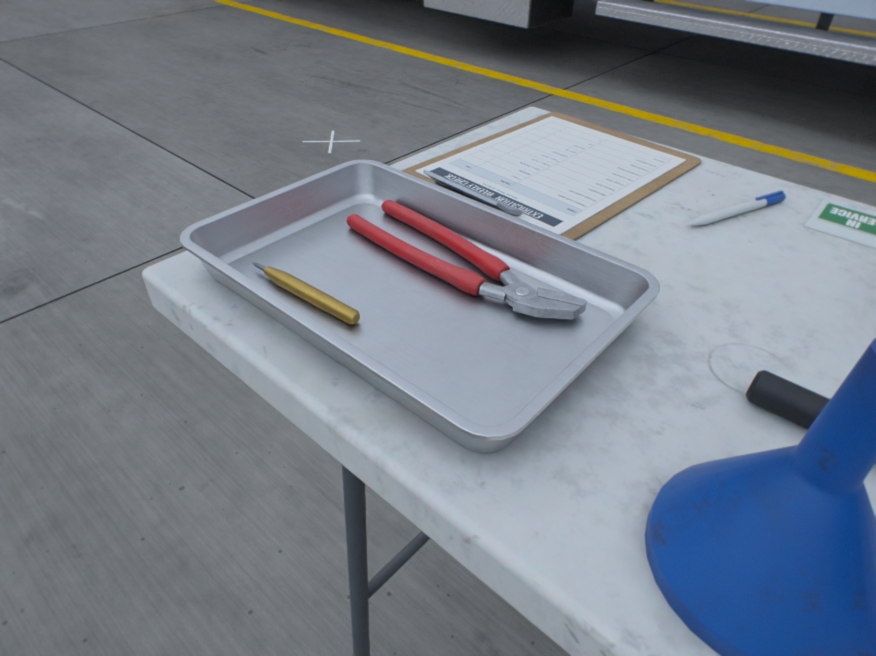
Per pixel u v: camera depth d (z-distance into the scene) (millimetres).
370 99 3092
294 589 1062
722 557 279
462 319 471
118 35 4014
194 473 1253
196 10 4635
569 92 3228
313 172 2400
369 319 469
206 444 1313
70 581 1067
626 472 363
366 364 376
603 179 671
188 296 496
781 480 268
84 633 998
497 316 475
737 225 604
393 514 1184
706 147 2664
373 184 619
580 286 499
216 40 3953
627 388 419
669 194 655
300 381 420
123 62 3534
